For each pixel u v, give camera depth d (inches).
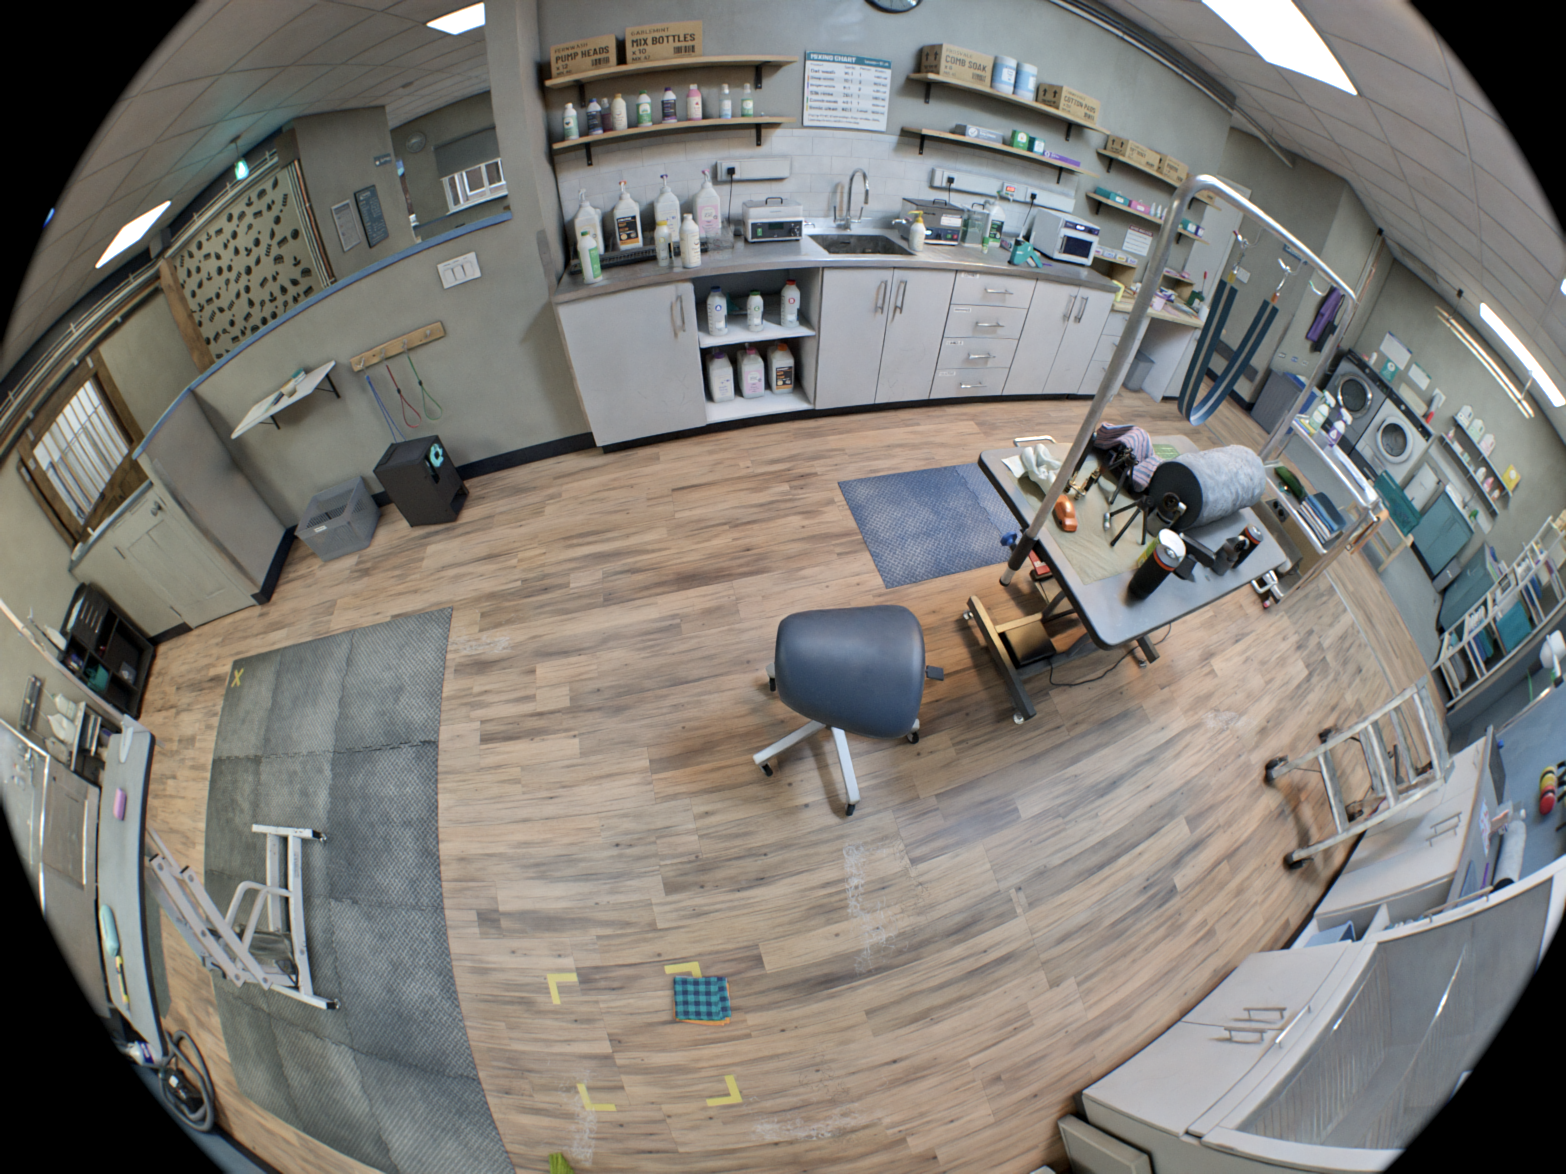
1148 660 62.66
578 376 71.92
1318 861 39.26
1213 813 48.80
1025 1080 30.20
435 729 53.85
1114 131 65.18
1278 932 34.27
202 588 50.40
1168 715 59.06
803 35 47.48
